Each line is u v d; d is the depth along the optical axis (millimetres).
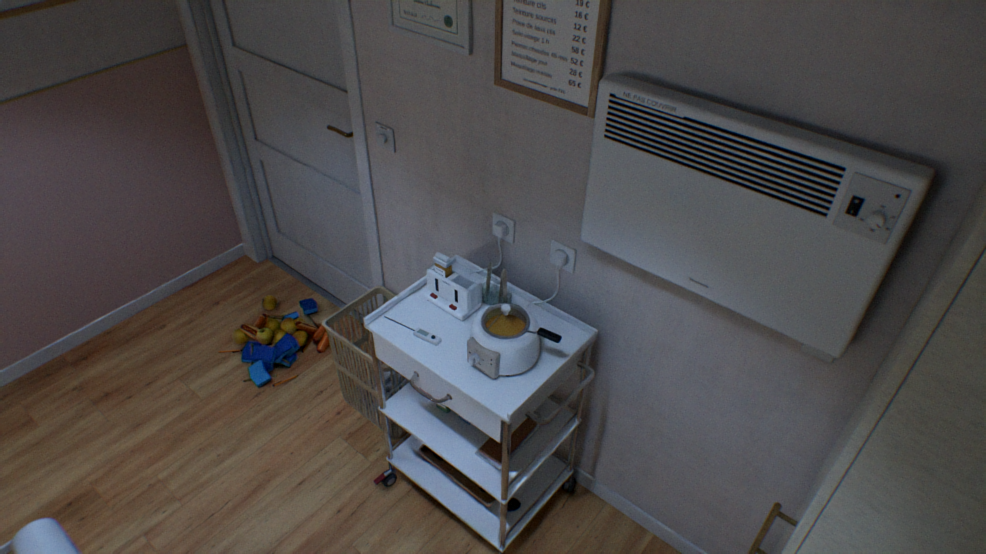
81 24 2446
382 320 1925
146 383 2796
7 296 2655
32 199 2573
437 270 1930
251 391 2760
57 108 2504
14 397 2738
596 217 1615
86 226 2785
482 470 1968
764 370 1608
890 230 1161
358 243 2831
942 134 1110
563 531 2263
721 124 1279
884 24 1088
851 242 1222
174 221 3098
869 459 893
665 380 1857
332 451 2524
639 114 1388
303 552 2209
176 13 2697
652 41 1380
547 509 2329
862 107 1173
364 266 2896
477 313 1946
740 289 1438
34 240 2645
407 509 2332
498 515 2159
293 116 2672
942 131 1108
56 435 2586
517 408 1643
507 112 1755
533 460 1946
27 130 2456
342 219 2821
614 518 2299
